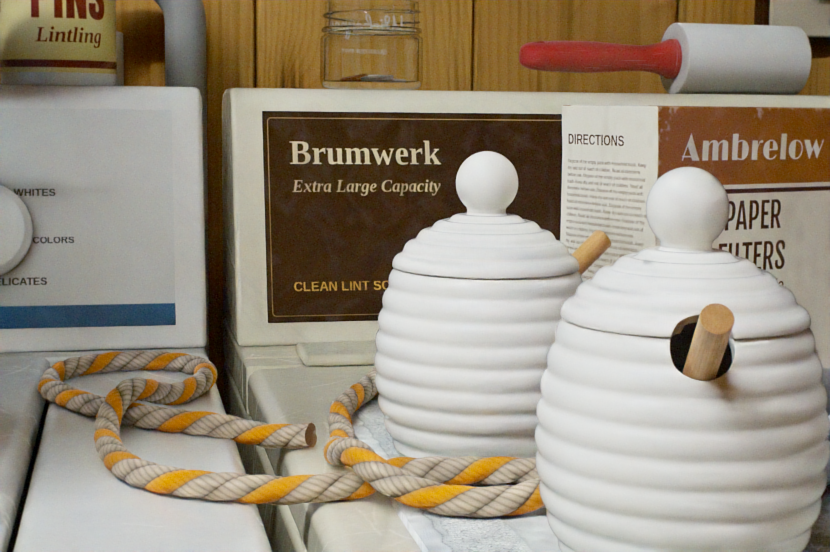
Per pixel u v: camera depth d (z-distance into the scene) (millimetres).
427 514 504
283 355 849
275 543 665
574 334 438
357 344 845
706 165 630
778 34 1007
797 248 666
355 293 894
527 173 929
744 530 416
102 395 726
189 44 1028
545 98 944
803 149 661
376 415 668
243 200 886
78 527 499
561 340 446
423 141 917
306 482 529
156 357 790
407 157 913
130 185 872
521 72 1160
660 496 414
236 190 887
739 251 646
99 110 873
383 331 583
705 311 390
